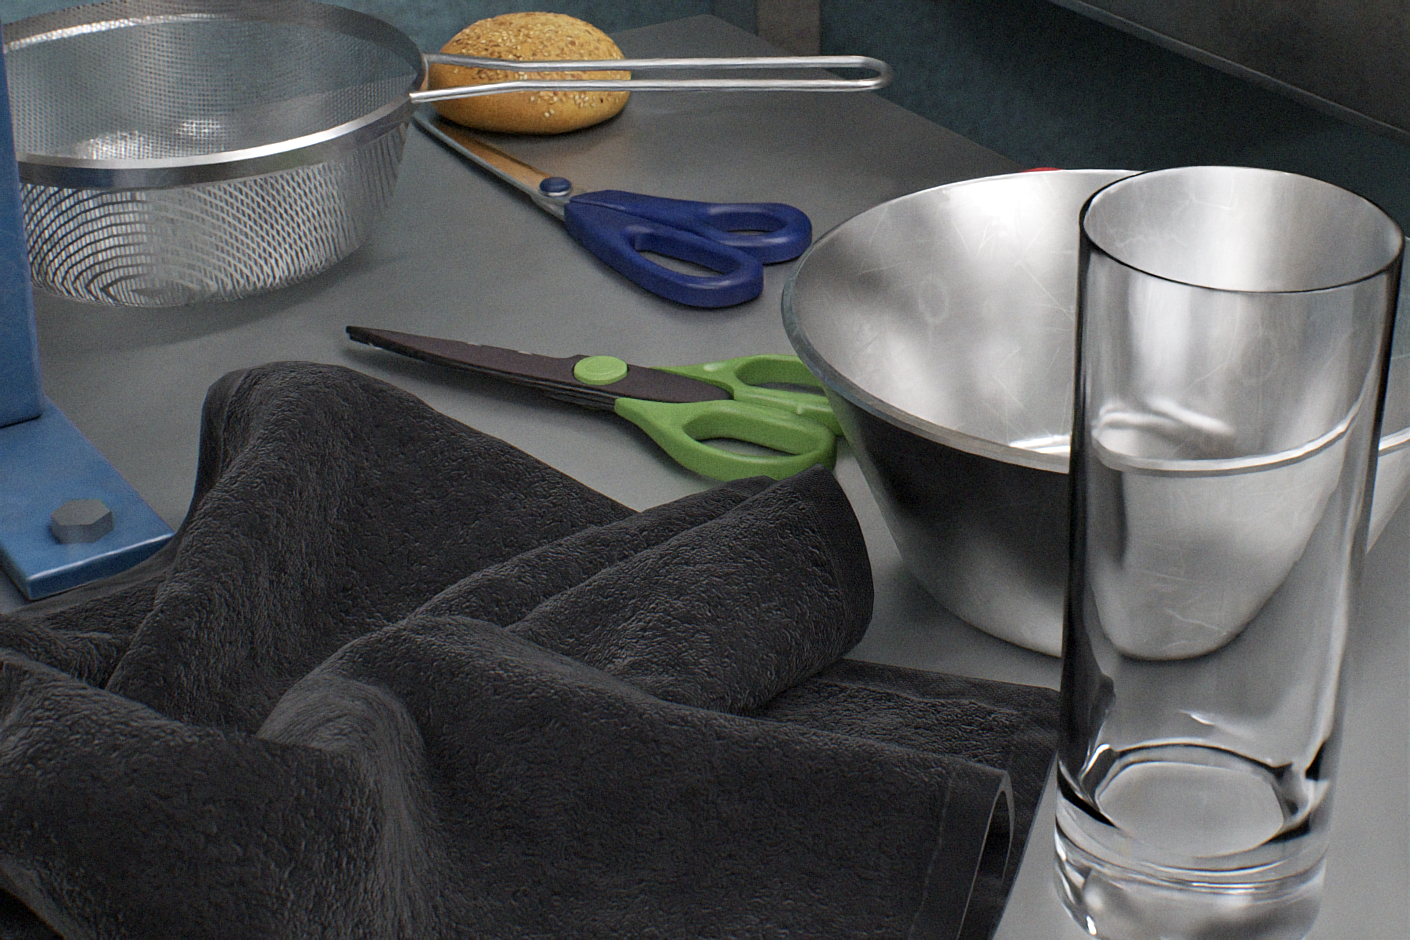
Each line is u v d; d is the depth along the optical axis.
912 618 0.638
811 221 0.872
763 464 0.693
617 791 0.504
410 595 0.619
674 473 0.705
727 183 0.902
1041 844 0.554
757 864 0.501
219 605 0.568
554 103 0.928
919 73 1.342
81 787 0.422
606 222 0.844
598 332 0.787
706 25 1.063
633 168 0.913
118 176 0.741
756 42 1.045
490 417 0.733
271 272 0.820
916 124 0.962
